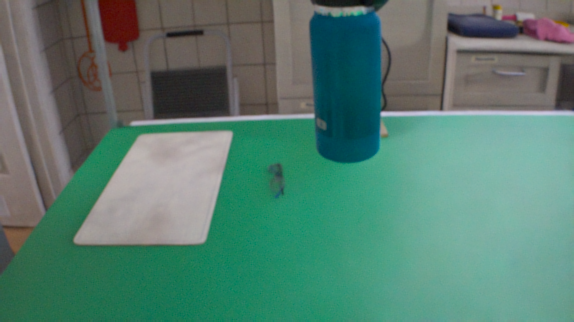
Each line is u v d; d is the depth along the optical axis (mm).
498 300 650
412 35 1754
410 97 1869
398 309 654
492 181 948
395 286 697
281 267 752
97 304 688
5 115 1981
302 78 1850
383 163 1041
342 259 761
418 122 1232
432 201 896
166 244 815
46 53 2052
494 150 1072
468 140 1125
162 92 2266
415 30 1744
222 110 2284
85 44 2229
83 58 2264
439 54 1778
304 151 1111
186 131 1250
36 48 1929
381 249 777
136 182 1011
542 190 905
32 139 2073
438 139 1136
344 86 469
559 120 1219
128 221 879
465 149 1083
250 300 689
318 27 451
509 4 2083
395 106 1889
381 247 782
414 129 1194
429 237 797
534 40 1722
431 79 1829
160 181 1010
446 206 877
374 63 465
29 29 1858
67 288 720
